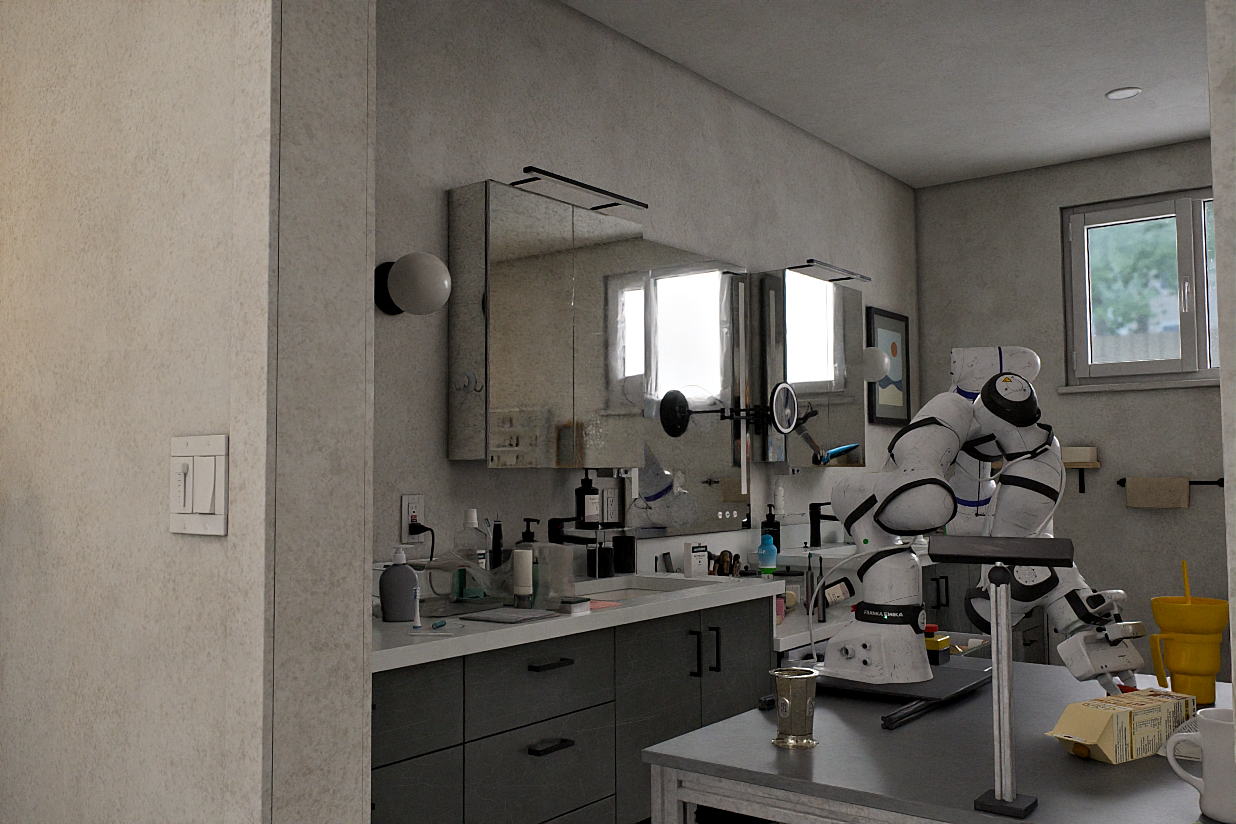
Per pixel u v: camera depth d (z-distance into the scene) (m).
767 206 4.071
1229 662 3.924
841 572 3.618
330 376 1.220
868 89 3.881
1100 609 1.872
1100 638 1.869
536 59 3.041
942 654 2.291
